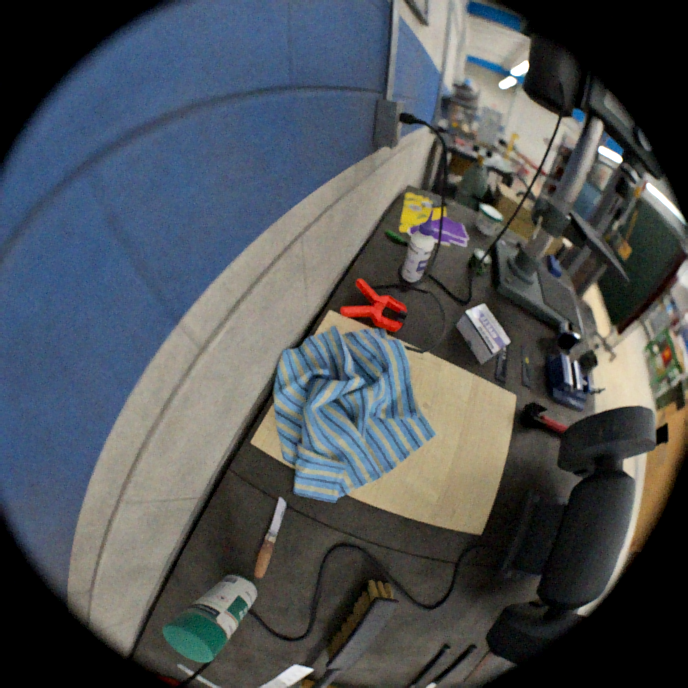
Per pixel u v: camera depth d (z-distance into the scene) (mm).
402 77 312
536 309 491
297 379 379
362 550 268
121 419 136
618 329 1124
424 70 406
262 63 92
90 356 99
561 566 91
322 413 364
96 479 106
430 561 250
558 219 329
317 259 406
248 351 315
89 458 101
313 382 384
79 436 92
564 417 358
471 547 250
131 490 151
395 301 480
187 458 248
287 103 150
